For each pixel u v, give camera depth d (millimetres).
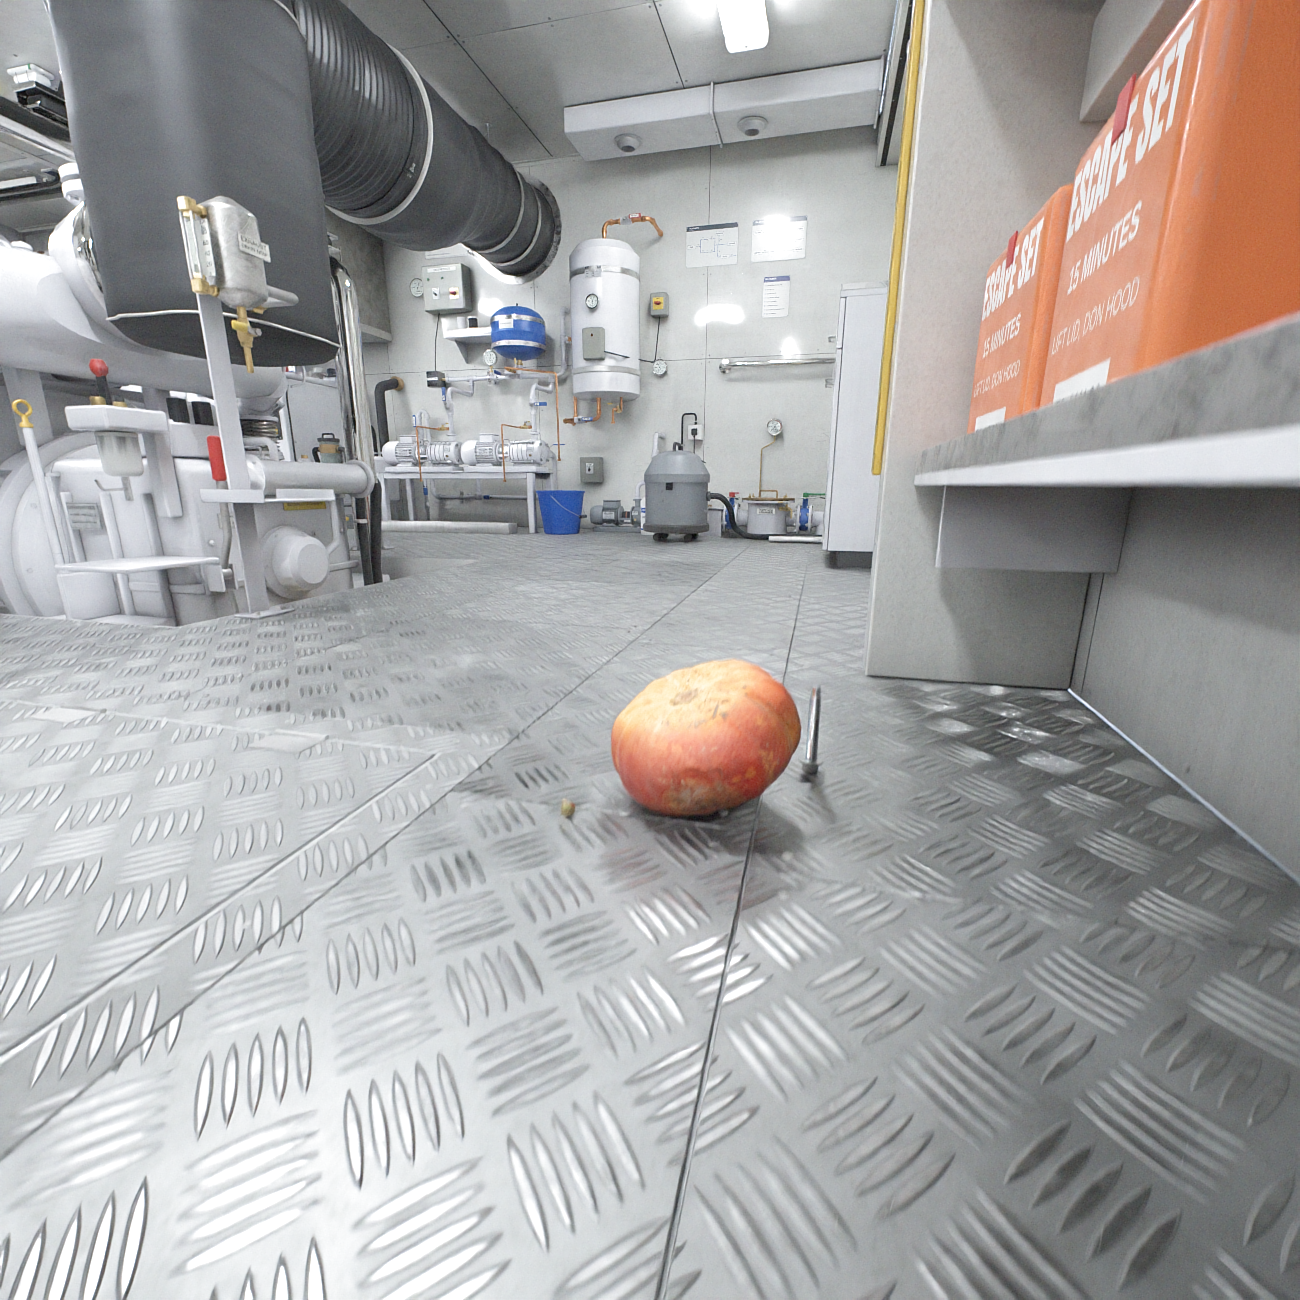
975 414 789
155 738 737
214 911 440
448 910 442
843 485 2232
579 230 3851
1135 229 395
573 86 3102
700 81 3059
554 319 4022
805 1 2551
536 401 3798
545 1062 326
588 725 782
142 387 2139
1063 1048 335
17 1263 241
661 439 4039
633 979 381
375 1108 301
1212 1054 332
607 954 401
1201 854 513
